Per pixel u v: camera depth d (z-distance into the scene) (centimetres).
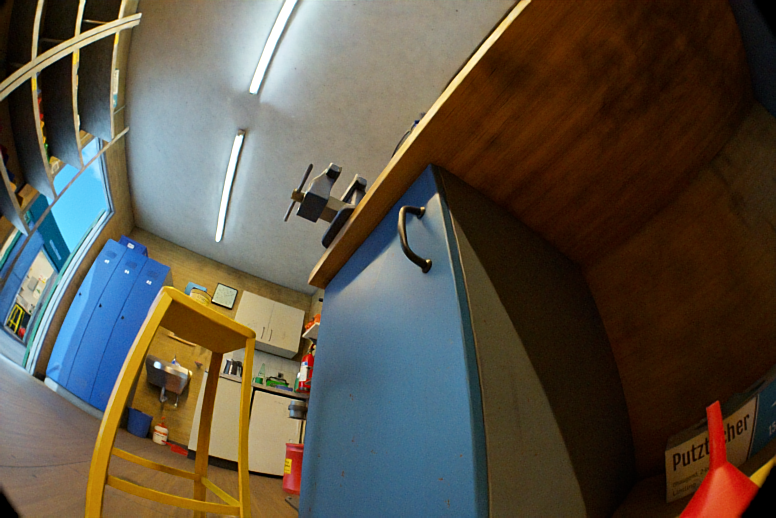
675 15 15.7
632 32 23.4
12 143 45.3
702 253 37.6
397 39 147.8
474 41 144.2
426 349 30.8
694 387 28.9
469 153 47.2
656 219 53.5
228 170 222.5
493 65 34.6
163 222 277.3
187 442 192.2
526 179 50.4
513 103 39.0
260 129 197.9
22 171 62.6
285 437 211.0
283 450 202.1
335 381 49.6
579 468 23.2
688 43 18.3
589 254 67.3
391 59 158.7
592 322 53.3
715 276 32.5
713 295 32.0
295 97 179.3
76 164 100.1
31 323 238.7
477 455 18.9
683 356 35.4
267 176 233.3
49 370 104.5
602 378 41.0
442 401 25.1
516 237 50.8
